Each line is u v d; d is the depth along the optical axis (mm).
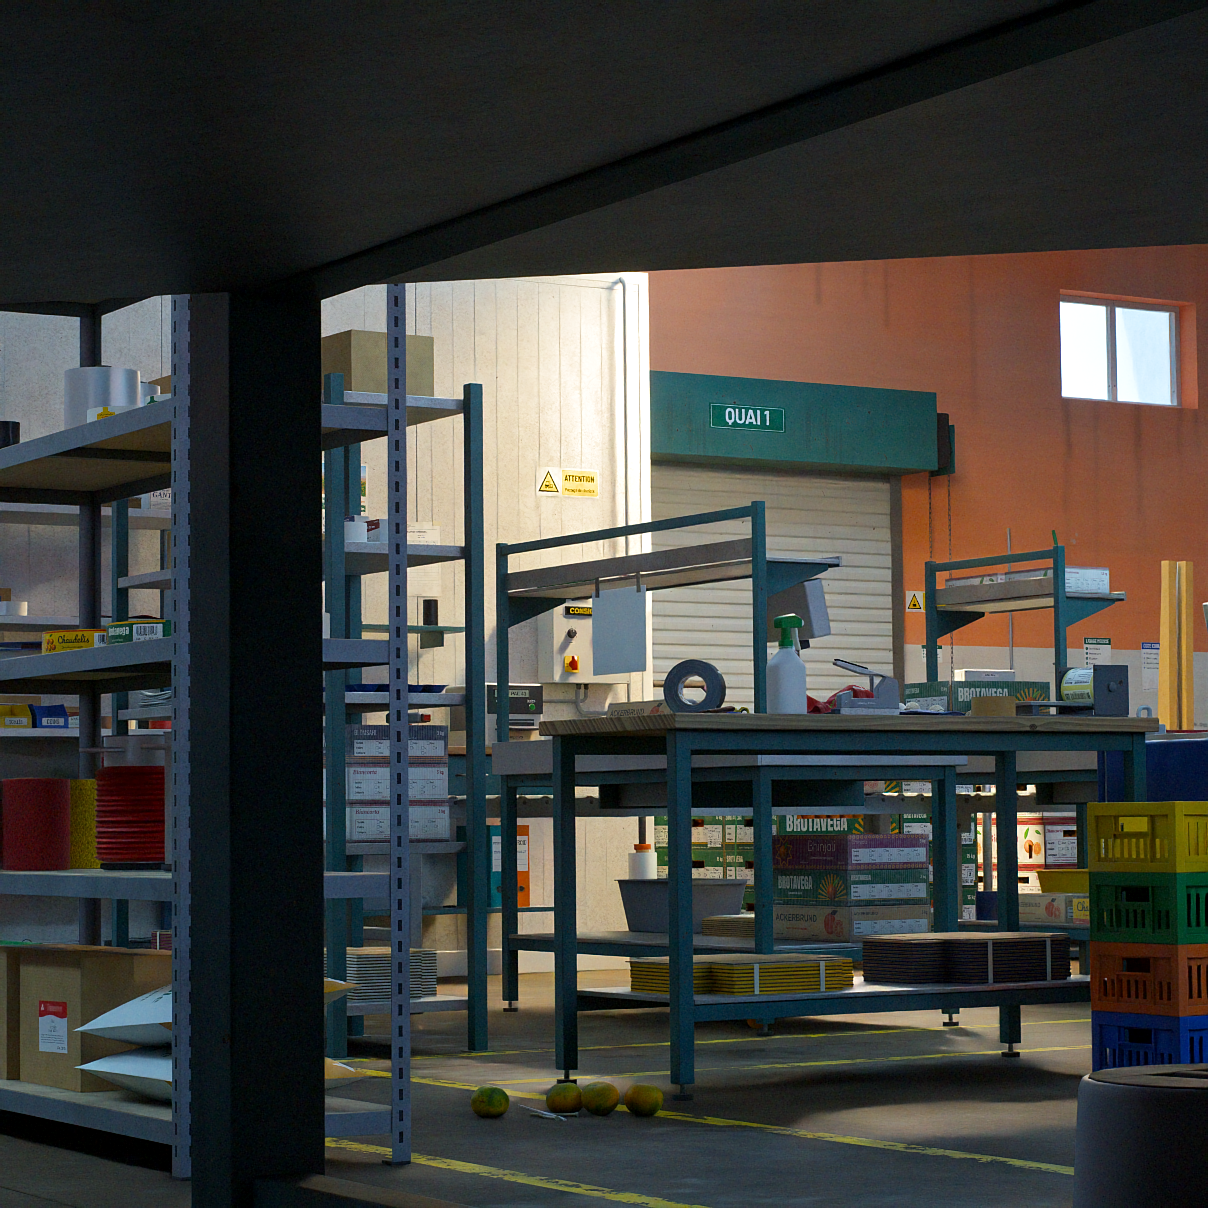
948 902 9160
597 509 12879
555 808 7310
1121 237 2778
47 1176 5474
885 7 1530
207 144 1699
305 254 2223
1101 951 7078
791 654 7093
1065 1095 6849
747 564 9005
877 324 17941
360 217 2064
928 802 11108
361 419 5662
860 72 1716
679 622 17006
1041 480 18504
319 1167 2404
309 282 2346
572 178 1989
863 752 7758
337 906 8121
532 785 9948
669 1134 6100
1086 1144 2564
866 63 1688
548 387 12792
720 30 1540
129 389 6172
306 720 2422
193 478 2461
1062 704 7509
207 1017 2411
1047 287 18622
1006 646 18287
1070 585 10532
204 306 2452
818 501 17548
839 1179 5312
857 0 1503
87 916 6910
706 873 12852
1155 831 6945
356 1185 2303
